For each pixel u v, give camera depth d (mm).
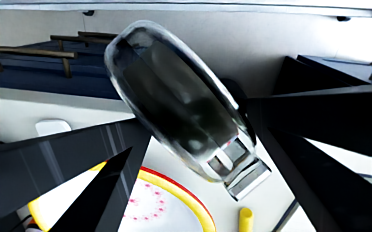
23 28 900
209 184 219
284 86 814
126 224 269
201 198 233
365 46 777
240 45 834
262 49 832
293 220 223
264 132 60
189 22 811
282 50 825
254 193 219
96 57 463
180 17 805
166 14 805
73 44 598
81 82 300
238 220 248
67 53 271
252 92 937
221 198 229
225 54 861
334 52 803
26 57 396
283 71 837
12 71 328
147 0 275
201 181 218
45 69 333
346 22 742
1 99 191
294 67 746
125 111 185
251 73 891
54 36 421
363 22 735
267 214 235
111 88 286
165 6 612
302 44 803
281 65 857
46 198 199
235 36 818
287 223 227
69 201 227
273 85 907
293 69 752
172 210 241
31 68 335
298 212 215
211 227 180
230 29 807
